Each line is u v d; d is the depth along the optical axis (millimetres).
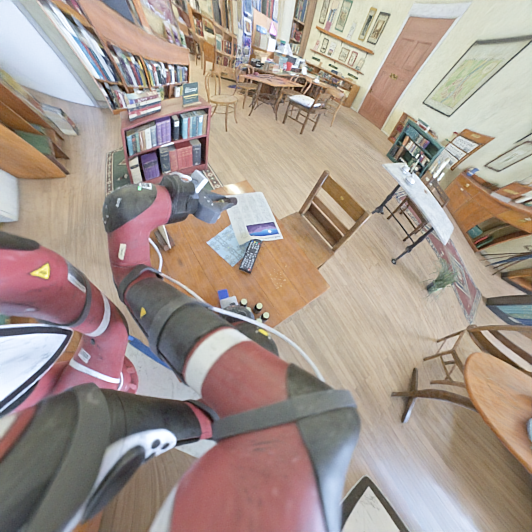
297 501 84
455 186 2998
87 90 2347
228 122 2698
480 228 3075
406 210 2676
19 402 264
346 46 3727
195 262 815
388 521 261
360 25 3450
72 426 123
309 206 1473
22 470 110
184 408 243
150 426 166
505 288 2751
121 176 1833
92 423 128
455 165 2966
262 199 1048
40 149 1514
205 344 201
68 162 1781
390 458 1125
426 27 2880
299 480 90
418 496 1080
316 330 1567
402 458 1143
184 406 248
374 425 1244
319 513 87
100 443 126
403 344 1665
